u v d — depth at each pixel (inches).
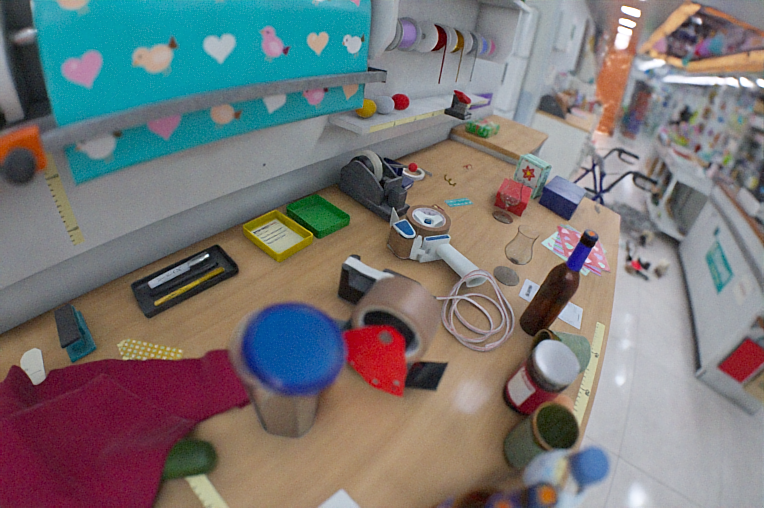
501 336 20.36
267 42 15.51
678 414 39.95
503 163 47.33
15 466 7.05
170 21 11.53
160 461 10.63
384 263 26.11
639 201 127.56
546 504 5.31
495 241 29.78
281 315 11.66
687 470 29.57
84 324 17.26
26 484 6.86
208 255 24.08
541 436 13.59
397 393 16.00
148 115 12.14
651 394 45.49
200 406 14.75
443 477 12.68
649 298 70.40
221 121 15.89
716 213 66.83
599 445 39.01
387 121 29.79
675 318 63.12
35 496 6.79
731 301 44.14
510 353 19.14
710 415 37.16
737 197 57.90
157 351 17.26
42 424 9.52
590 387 16.41
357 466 13.21
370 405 16.11
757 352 32.53
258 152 26.01
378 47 22.27
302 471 12.81
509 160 47.84
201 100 13.67
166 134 13.98
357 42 20.00
